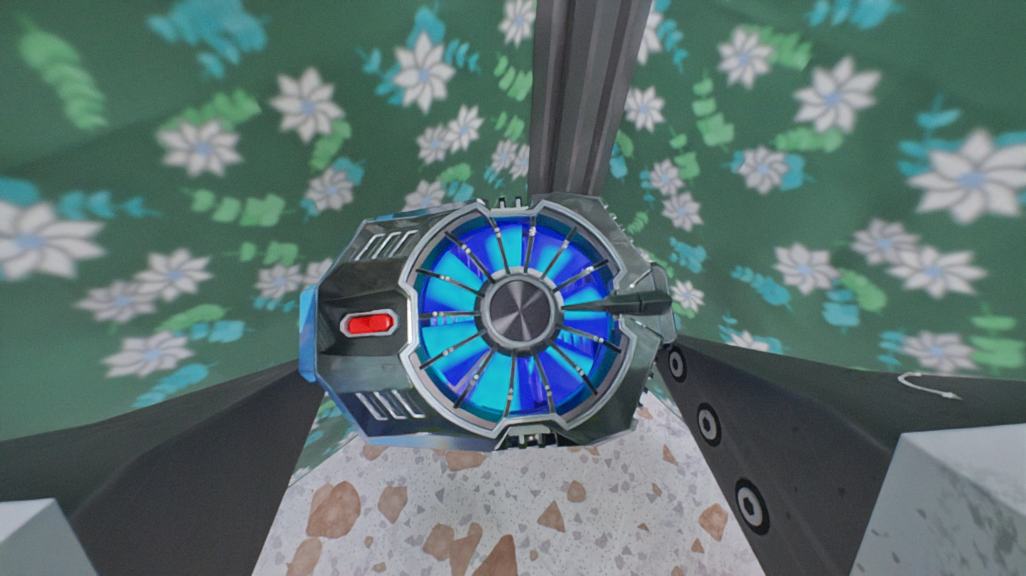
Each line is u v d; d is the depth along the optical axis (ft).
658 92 0.497
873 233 0.399
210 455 0.182
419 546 0.784
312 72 0.344
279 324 0.513
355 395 0.243
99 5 0.241
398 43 0.377
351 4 0.330
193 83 0.295
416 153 0.479
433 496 0.833
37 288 0.314
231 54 0.299
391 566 0.767
